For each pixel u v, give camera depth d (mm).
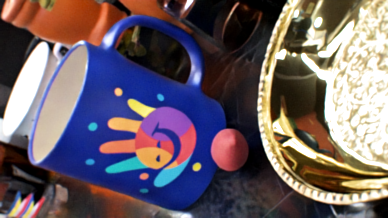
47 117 395
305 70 315
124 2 464
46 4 427
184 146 359
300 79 314
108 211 492
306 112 304
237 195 344
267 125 295
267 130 293
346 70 303
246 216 330
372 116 275
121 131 339
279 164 272
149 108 349
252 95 371
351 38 309
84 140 333
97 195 525
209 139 369
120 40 518
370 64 289
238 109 379
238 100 383
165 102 358
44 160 339
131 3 460
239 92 385
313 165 277
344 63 306
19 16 486
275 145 286
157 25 382
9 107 632
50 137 391
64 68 392
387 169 255
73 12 495
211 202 365
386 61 281
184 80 462
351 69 300
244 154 336
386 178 250
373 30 297
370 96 281
